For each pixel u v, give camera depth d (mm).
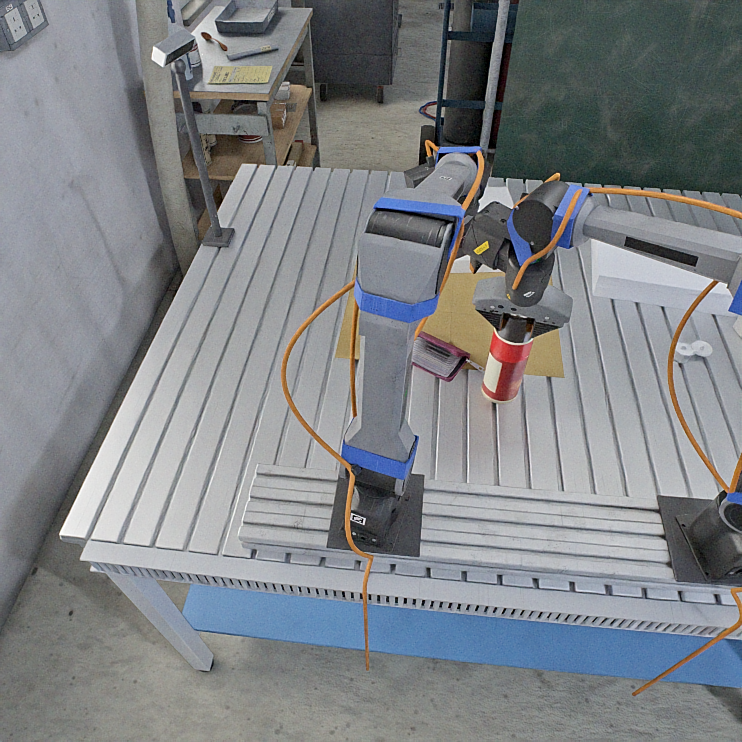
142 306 2225
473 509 825
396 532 791
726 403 1000
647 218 588
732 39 1399
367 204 1403
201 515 863
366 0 3139
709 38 1404
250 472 912
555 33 1433
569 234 614
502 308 793
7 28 1318
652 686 1438
